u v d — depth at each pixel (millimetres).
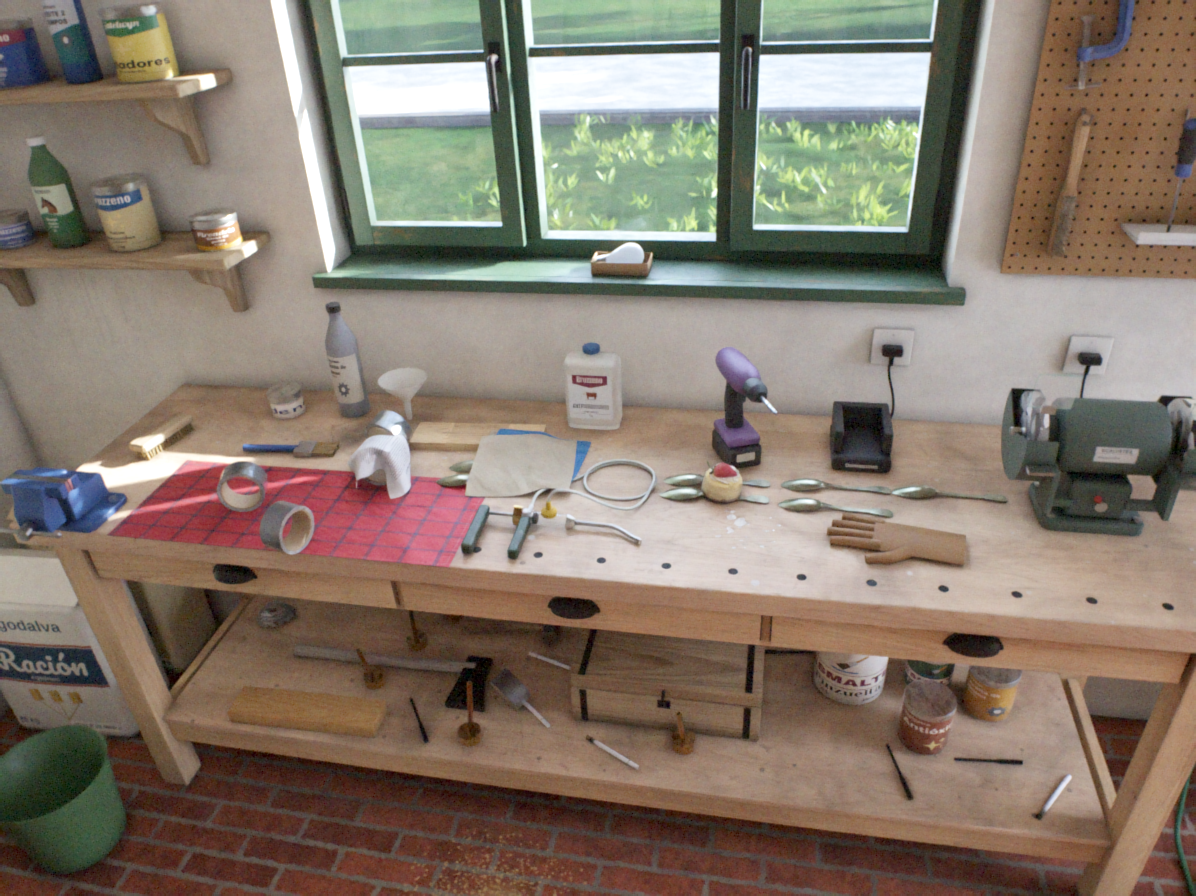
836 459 1820
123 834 2183
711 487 1745
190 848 2142
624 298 1980
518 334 2081
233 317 2213
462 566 1630
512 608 1735
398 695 2214
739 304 1935
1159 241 1583
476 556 1653
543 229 2088
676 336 2004
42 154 1946
